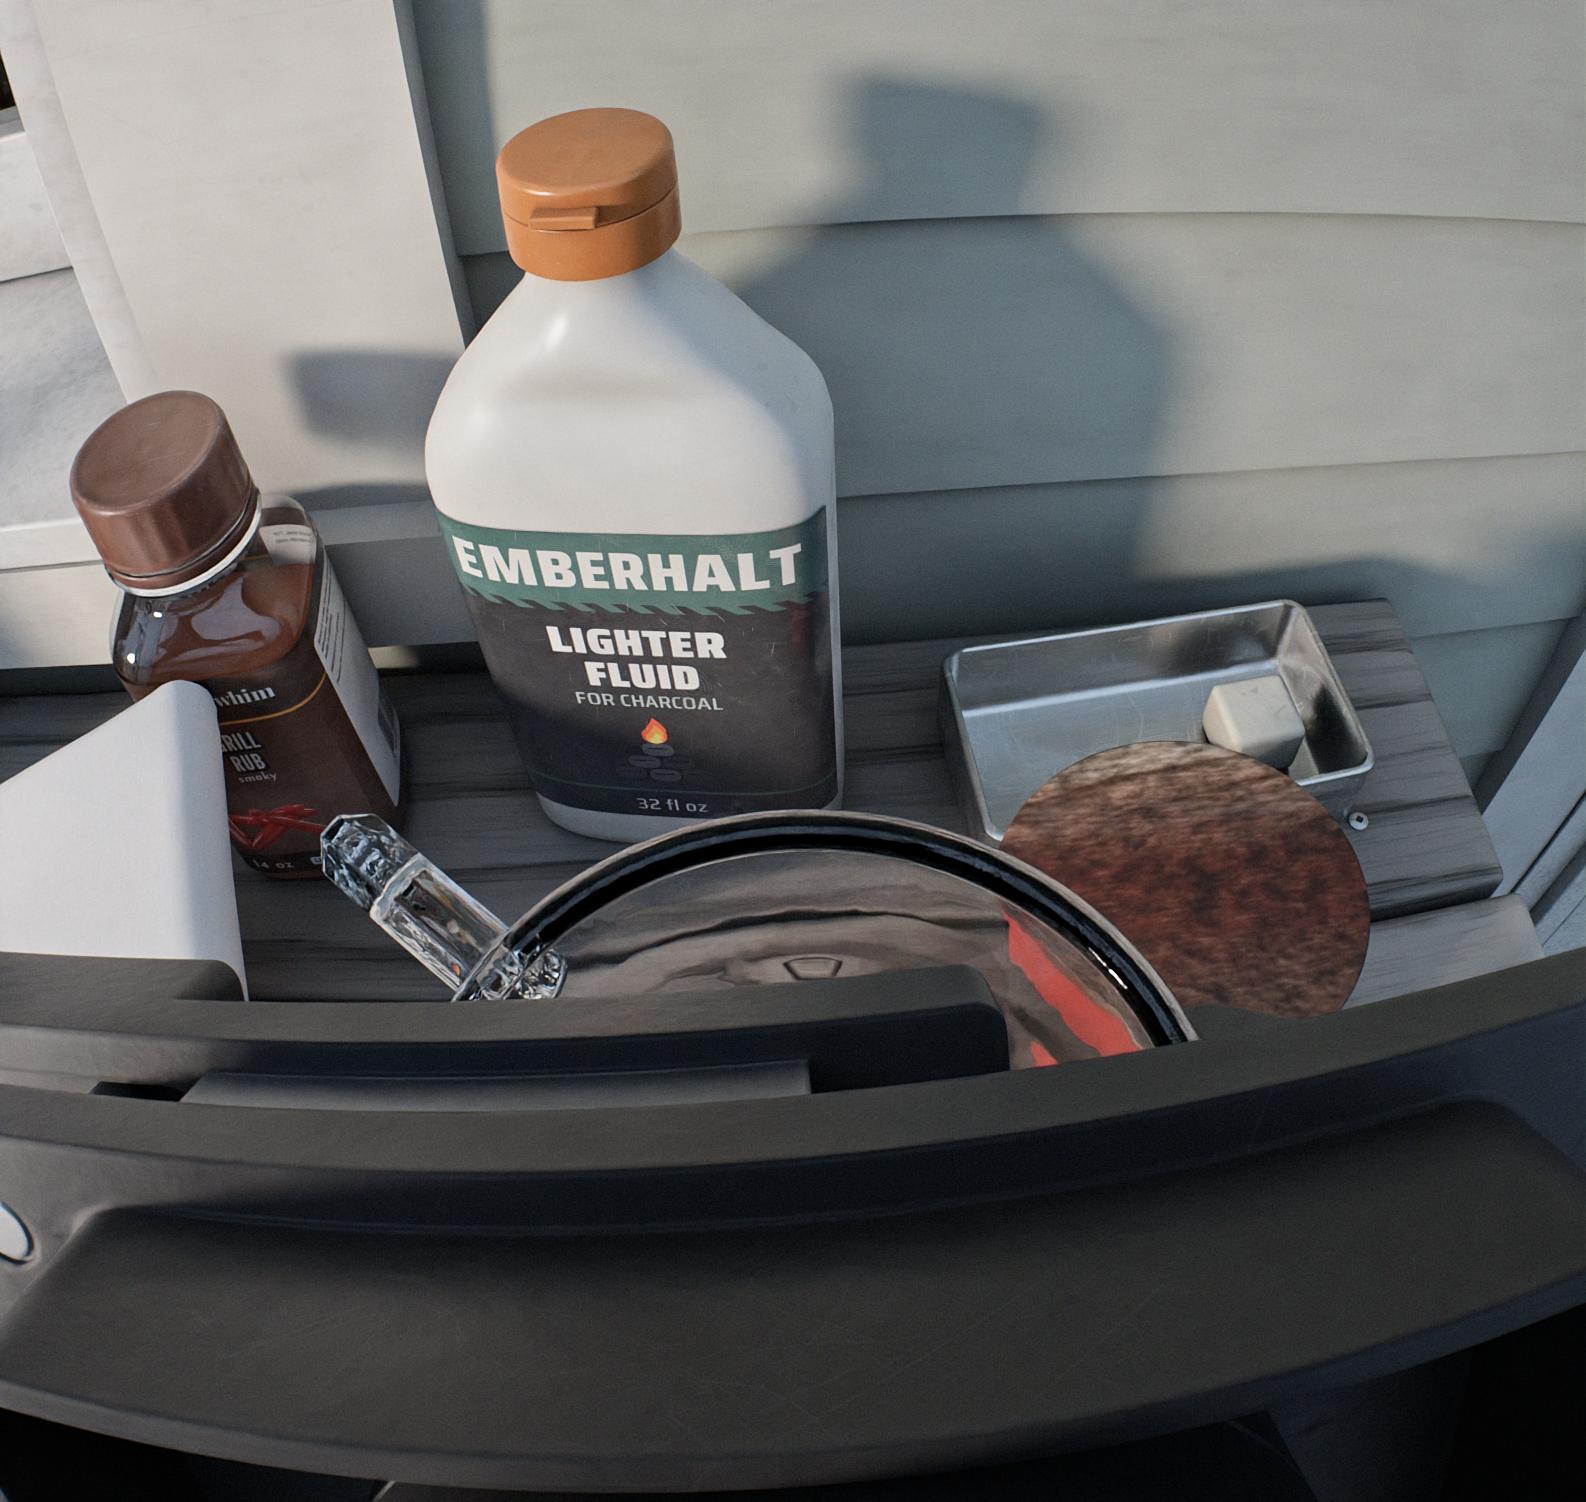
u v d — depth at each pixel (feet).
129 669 1.068
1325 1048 0.200
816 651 1.104
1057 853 0.954
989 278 1.220
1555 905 2.323
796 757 1.199
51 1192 0.171
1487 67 1.076
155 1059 0.227
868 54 1.030
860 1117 0.196
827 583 1.063
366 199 1.008
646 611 1.040
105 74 0.867
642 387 0.899
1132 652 1.431
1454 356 1.344
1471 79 1.085
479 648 1.513
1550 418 1.426
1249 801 0.985
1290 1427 0.195
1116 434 1.373
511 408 0.918
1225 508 1.491
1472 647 1.772
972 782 1.260
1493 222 1.222
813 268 1.191
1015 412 1.338
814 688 1.138
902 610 1.547
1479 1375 0.193
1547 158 1.151
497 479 0.944
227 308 1.061
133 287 1.023
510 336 0.891
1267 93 1.087
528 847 1.323
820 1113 0.198
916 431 1.341
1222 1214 0.172
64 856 0.903
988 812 1.236
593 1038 0.235
